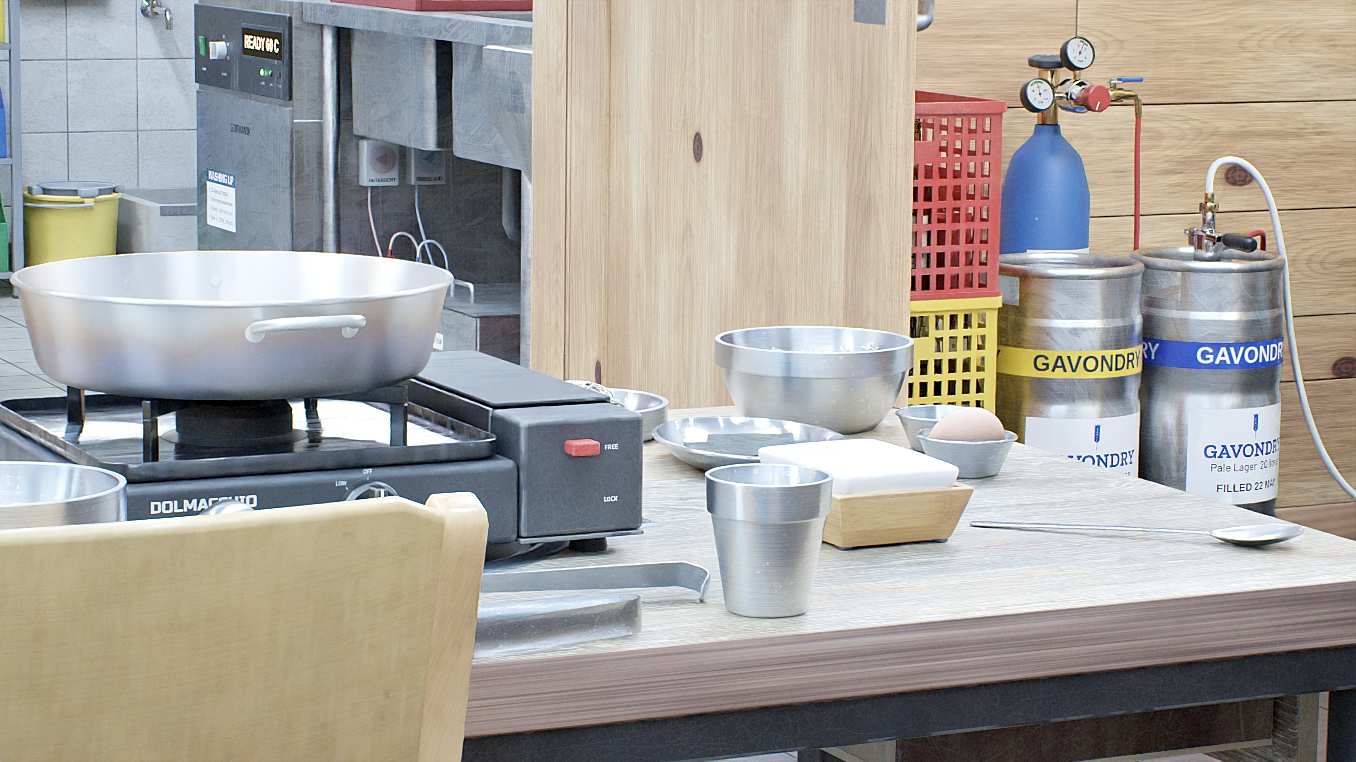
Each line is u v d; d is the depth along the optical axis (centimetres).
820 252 442.3
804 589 192.0
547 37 514.8
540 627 182.9
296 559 155.4
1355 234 577.0
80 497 173.0
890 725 192.7
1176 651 199.3
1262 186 520.1
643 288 488.9
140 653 153.4
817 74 440.4
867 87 427.5
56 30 943.4
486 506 204.3
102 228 909.2
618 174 494.1
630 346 493.7
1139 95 554.2
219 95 780.6
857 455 221.5
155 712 155.1
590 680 182.8
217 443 207.2
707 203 469.8
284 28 737.4
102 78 950.9
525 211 642.5
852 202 432.4
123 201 930.7
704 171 470.0
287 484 198.6
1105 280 499.5
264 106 753.0
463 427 210.7
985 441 236.8
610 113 495.4
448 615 161.8
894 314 427.0
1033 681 196.5
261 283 222.6
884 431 256.7
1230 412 512.3
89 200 903.3
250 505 197.7
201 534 152.2
